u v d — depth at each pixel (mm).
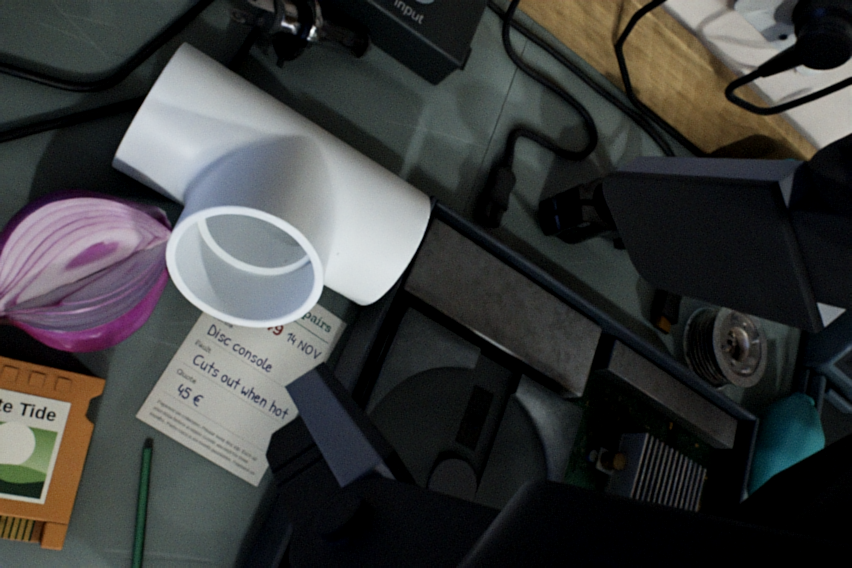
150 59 373
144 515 328
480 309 407
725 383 530
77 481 305
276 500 356
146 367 344
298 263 345
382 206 347
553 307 434
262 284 346
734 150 569
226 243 347
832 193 77
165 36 373
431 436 368
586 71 538
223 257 345
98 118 354
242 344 370
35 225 280
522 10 514
